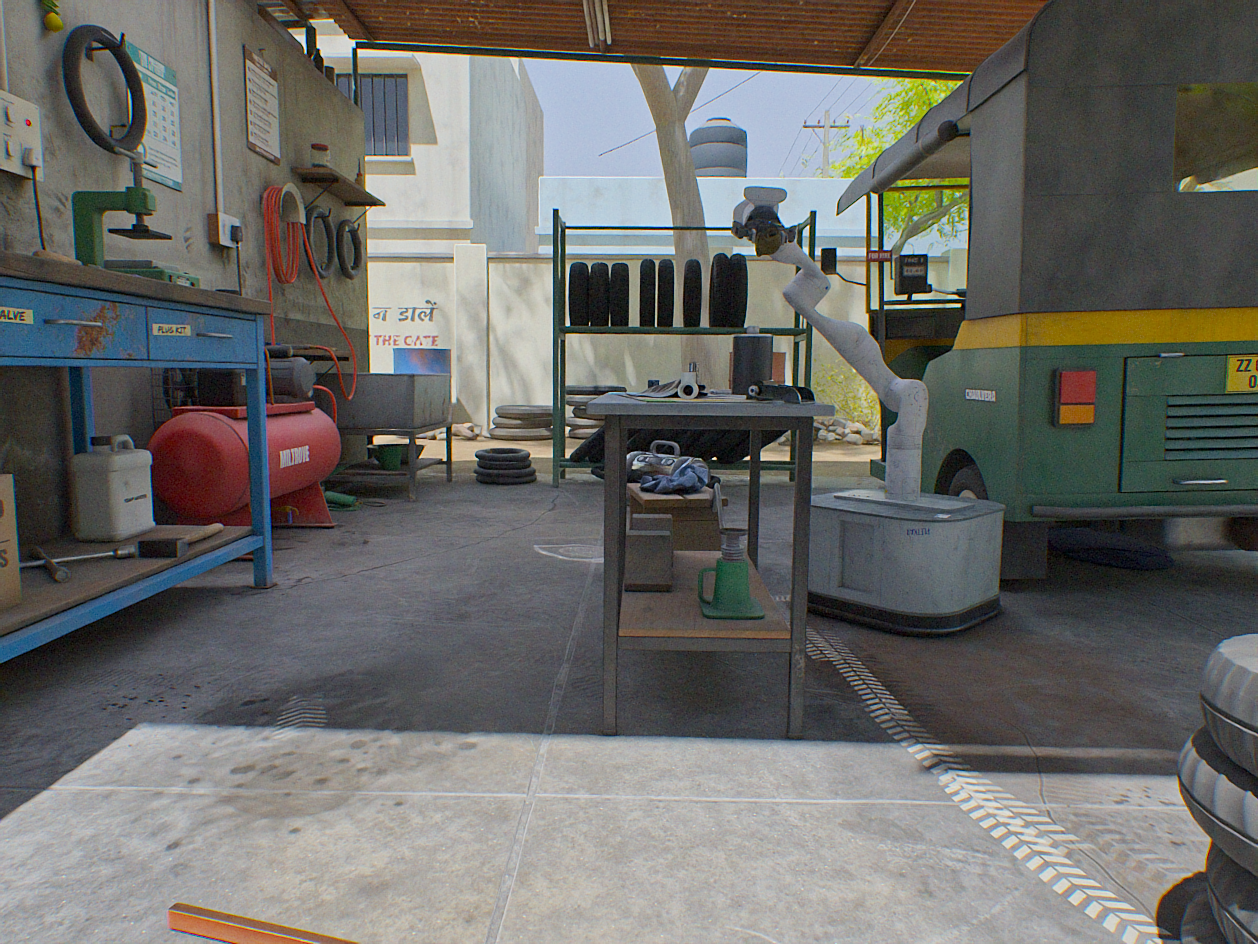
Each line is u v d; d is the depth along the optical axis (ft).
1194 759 2.769
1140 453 7.360
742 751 4.692
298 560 9.296
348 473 13.676
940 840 3.811
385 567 9.006
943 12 13.716
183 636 6.611
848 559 7.190
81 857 3.610
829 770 4.476
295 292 13.240
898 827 3.917
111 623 6.929
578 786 4.275
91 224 7.245
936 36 14.680
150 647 6.342
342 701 5.343
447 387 15.732
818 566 7.337
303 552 9.708
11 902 3.302
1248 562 9.689
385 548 9.973
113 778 4.309
